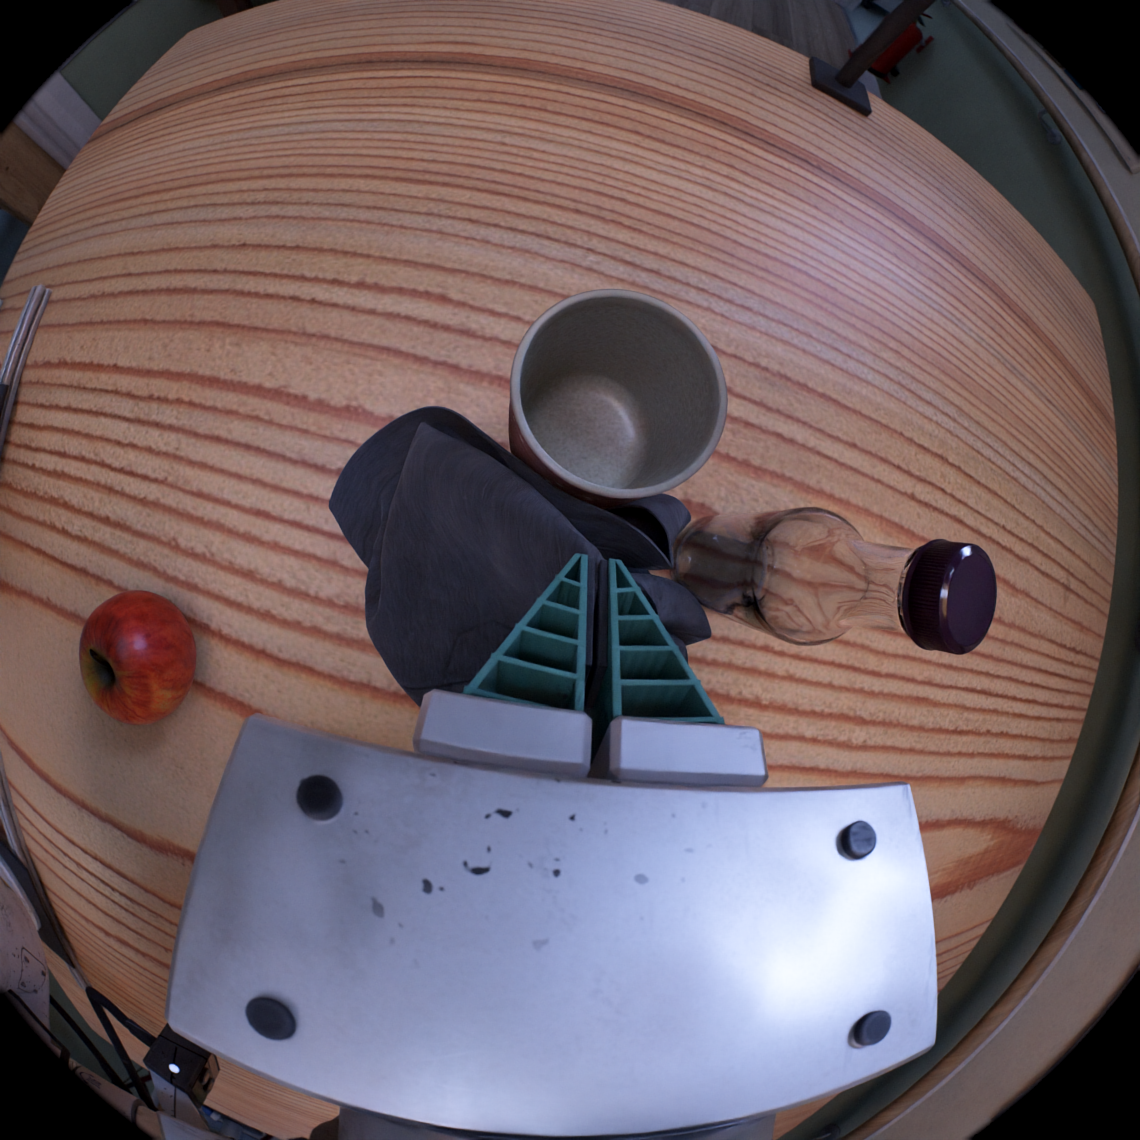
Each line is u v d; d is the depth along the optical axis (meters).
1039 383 0.290
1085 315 0.306
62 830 0.220
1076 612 0.308
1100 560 0.313
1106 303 0.357
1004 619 0.291
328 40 0.212
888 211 0.266
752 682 0.267
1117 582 0.388
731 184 0.253
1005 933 0.364
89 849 0.225
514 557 0.171
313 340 0.234
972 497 0.281
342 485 0.232
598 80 0.240
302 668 0.242
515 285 0.244
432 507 0.199
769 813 0.063
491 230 0.240
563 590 0.119
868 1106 0.323
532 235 0.243
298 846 0.051
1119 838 0.212
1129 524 0.370
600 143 0.243
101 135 0.182
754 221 0.255
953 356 0.275
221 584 0.235
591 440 0.241
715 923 0.051
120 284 0.213
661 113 0.245
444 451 0.188
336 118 0.223
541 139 0.239
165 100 0.193
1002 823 0.310
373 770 0.061
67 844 0.221
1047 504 0.294
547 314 0.150
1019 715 0.301
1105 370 0.313
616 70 0.240
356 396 0.239
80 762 0.224
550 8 0.230
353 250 0.233
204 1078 0.072
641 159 0.246
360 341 0.237
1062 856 0.338
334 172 0.227
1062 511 0.298
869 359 0.267
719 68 0.247
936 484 0.276
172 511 0.229
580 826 0.060
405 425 0.230
